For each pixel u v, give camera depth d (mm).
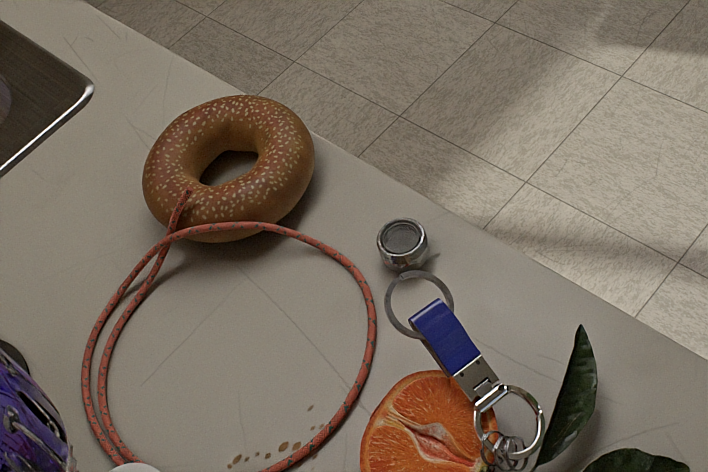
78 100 647
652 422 413
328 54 1998
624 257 1515
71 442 482
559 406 406
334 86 1932
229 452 456
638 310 1450
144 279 538
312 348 482
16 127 649
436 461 396
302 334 488
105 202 584
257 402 470
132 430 477
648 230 1535
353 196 538
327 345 481
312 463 442
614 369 433
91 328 525
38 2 744
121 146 613
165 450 465
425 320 411
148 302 527
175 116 618
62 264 561
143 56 666
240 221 515
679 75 1724
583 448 414
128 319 523
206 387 483
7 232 590
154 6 2262
